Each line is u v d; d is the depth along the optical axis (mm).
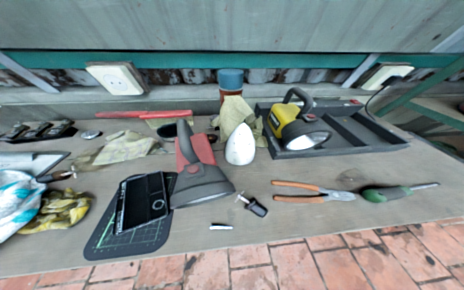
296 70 442
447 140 842
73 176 270
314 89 452
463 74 528
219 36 275
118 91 344
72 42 261
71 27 241
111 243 188
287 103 339
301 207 233
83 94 384
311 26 274
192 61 331
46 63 305
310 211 229
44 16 225
